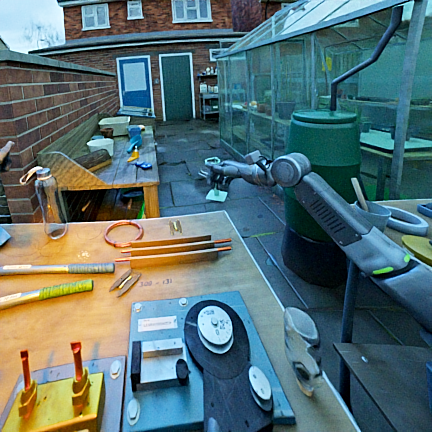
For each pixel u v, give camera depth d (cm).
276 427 27.1
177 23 990.1
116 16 974.6
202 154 380.8
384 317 107.1
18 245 60.4
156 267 51.2
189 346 32.3
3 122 88.8
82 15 965.6
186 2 974.3
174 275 48.3
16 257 55.7
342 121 105.5
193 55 691.0
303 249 125.1
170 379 29.1
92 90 236.9
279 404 27.9
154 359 31.1
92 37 982.9
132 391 29.1
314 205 39.4
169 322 36.8
